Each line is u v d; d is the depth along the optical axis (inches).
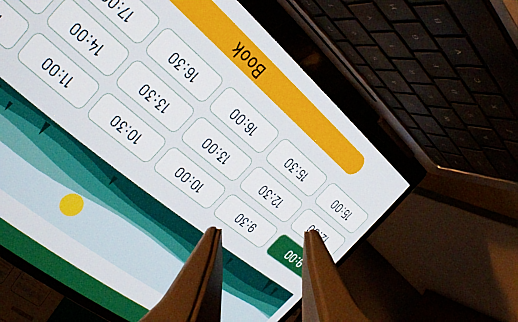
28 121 11.52
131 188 13.22
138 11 11.75
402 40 11.52
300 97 14.29
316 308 3.41
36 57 11.11
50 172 12.17
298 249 16.12
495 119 11.98
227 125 13.71
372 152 15.93
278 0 12.99
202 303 3.39
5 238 12.19
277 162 14.72
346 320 3.24
